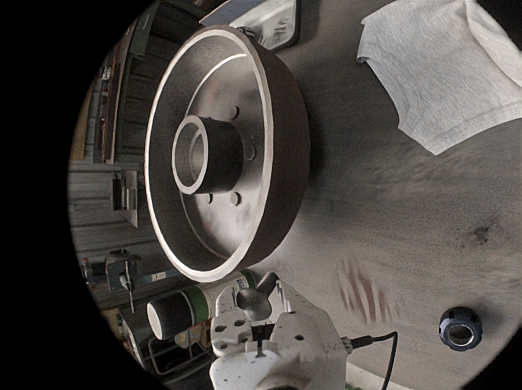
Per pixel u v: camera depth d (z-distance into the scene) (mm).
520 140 200
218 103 319
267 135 182
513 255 206
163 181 375
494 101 210
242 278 416
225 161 265
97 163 1565
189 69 314
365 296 304
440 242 249
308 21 348
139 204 1580
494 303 214
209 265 286
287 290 163
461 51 221
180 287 1953
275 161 181
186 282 2182
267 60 196
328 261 338
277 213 206
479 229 225
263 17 400
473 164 228
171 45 1934
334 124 326
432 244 255
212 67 325
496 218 216
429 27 242
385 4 274
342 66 316
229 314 117
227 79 307
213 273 236
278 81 198
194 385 1720
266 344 89
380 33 261
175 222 359
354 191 310
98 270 1290
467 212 233
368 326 302
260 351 89
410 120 252
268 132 181
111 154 1220
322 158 339
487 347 213
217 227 326
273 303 409
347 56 311
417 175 263
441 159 247
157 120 349
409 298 270
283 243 390
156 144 363
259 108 268
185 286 1990
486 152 220
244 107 284
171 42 1912
